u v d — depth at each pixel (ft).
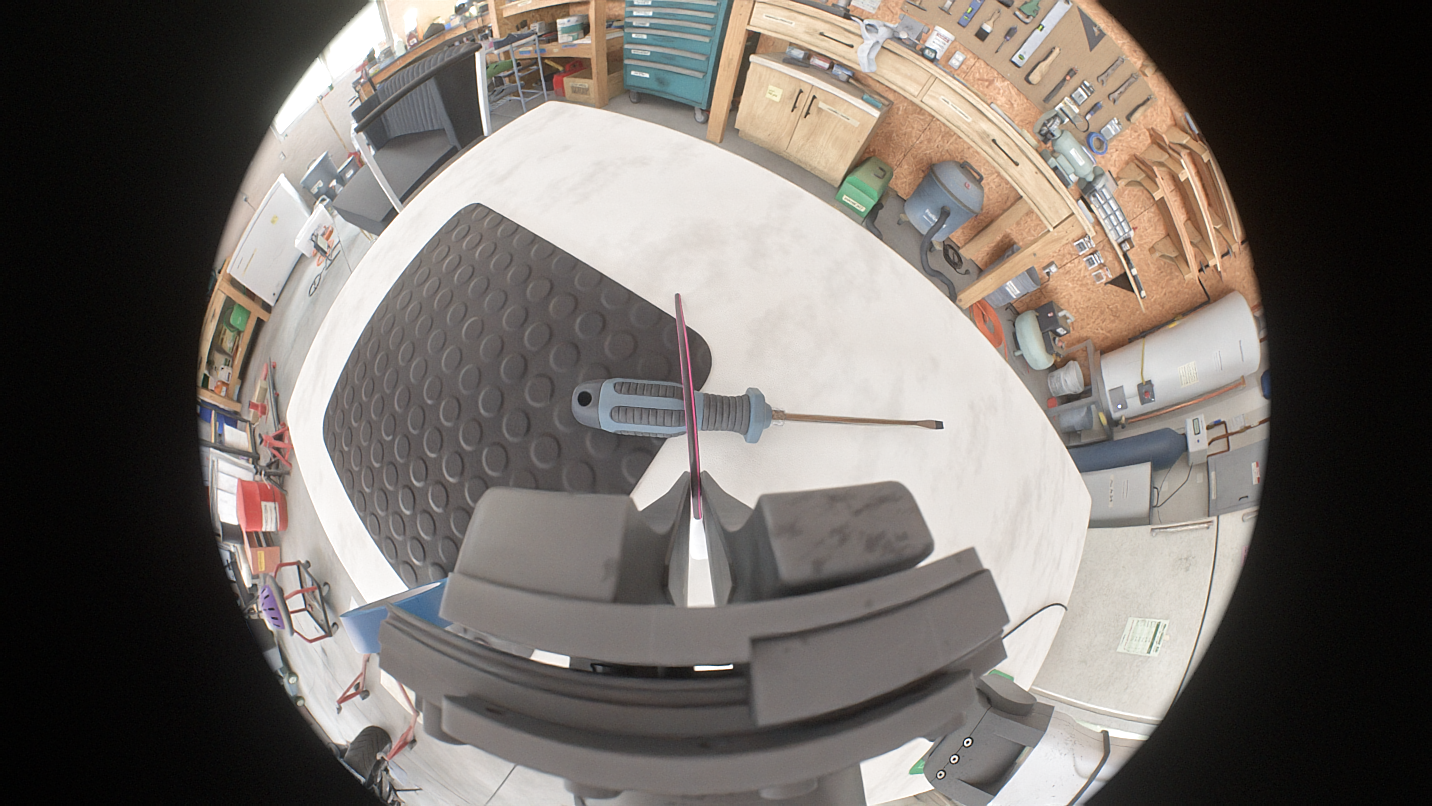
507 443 0.522
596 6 1.781
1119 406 2.723
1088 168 1.242
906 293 0.844
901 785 0.383
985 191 3.596
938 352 0.814
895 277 0.851
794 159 4.411
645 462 0.575
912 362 0.778
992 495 0.742
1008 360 4.487
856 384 0.720
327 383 0.381
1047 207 2.020
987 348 0.890
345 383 0.407
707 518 0.328
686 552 0.326
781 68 2.672
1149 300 1.822
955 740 0.217
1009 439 0.815
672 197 0.760
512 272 0.607
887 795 0.361
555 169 0.722
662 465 0.589
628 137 0.811
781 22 1.839
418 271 0.543
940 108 2.012
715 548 0.252
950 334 0.849
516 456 0.521
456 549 0.433
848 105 2.859
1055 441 0.909
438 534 0.427
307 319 1.731
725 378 0.658
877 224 4.460
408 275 0.531
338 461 0.352
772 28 1.970
